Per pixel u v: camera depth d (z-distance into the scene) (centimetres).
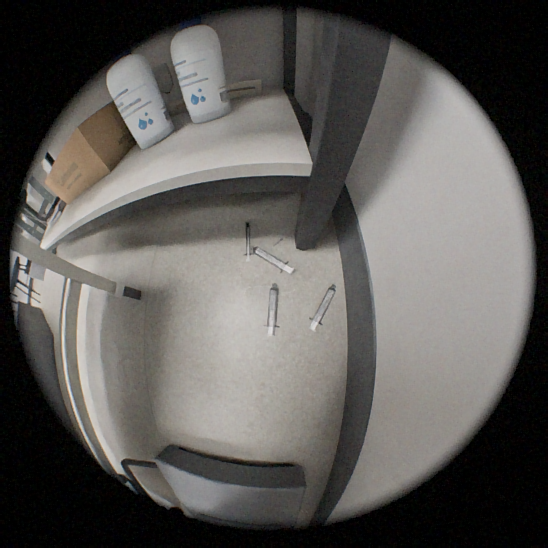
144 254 35.6
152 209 41.1
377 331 18.9
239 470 13.6
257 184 17.1
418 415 6.3
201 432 20.6
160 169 15.0
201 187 16.8
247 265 33.6
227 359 27.4
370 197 20.2
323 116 8.4
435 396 5.6
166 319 29.9
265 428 21.8
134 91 6.6
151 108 12.0
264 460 17.8
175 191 16.6
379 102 10.0
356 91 5.4
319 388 24.8
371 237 21.4
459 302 6.3
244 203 39.3
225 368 26.7
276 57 20.7
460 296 6.3
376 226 19.7
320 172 14.2
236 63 22.3
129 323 29.2
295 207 38.4
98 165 15.1
